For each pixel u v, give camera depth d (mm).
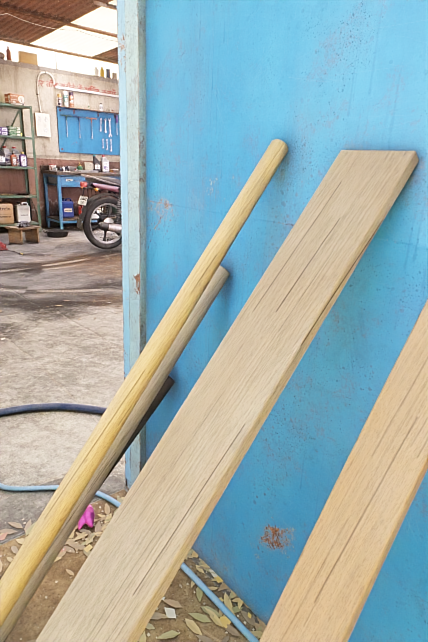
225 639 1163
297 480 1026
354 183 733
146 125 1221
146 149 1240
